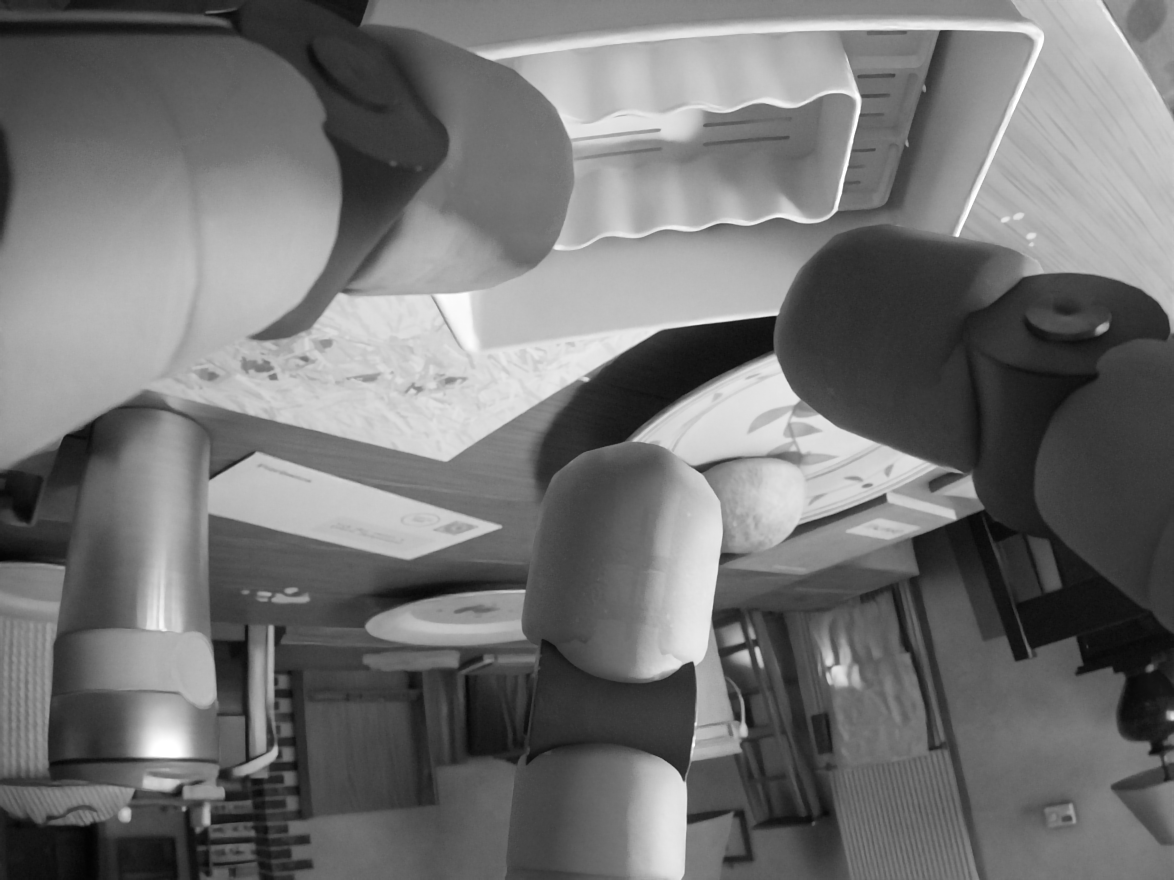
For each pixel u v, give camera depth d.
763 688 3.601
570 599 0.077
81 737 0.240
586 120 0.149
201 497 0.332
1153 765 2.646
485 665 2.486
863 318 0.068
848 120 0.167
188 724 0.278
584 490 0.080
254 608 0.663
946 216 0.198
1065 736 2.889
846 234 0.074
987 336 0.060
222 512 0.441
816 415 0.491
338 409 0.365
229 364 0.303
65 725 0.240
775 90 0.156
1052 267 0.392
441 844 4.359
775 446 0.525
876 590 3.471
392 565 0.621
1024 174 0.314
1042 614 1.140
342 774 4.053
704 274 0.218
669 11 0.126
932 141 0.196
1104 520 0.052
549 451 0.475
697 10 0.127
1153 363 0.052
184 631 0.294
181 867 6.264
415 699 4.381
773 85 0.157
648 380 0.418
